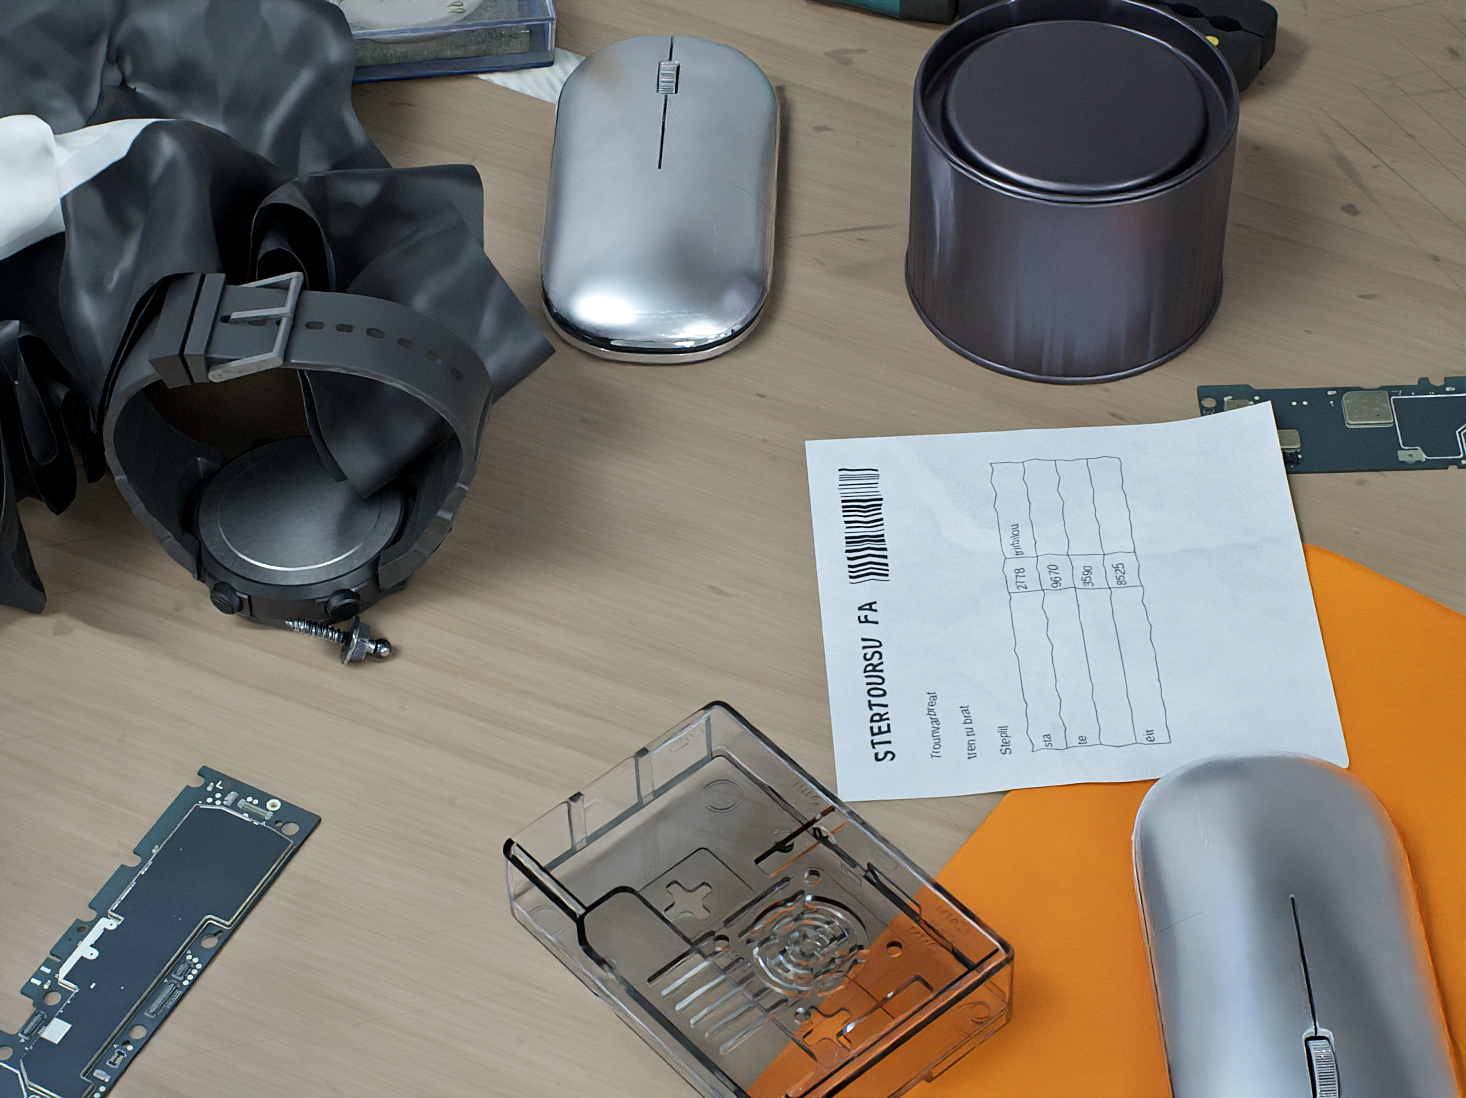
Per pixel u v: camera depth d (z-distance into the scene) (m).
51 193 0.772
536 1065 0.693
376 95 0.898
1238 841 0.701
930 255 0.819
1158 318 0.813
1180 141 0.796
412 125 0.889
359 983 0.707
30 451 0.762
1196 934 0.691
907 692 0.757
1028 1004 0.700
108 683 0.763
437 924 0.717
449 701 0.758
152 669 0.766
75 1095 0.686
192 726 0.754
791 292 0.845
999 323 0.813
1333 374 0.823
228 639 0.771
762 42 0.910
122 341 0.752
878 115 0.889
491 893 0.722
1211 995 0.681
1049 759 0.741
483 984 0.707
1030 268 0.797
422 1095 0.689
